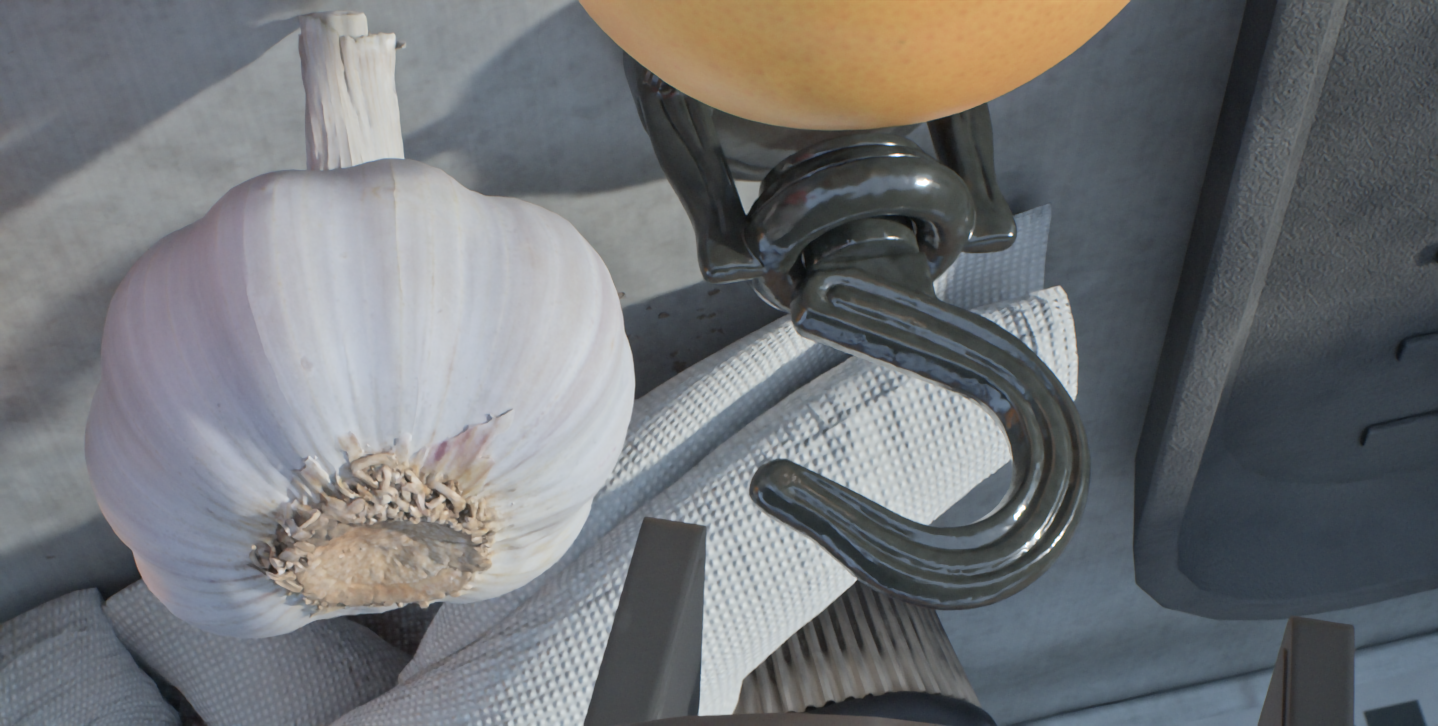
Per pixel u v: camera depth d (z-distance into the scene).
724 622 0.339
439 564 0.257
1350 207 0.364
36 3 0.274
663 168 0.295
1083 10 0.210
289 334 0.238
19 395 0.348
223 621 0.265
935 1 0.202
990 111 0.332
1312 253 0.374
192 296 0.245
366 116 0.279
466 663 0.346
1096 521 0.462
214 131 0.303
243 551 0.253
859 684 0.440
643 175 0.330
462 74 0.302
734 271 0.288
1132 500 0.457
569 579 0.342
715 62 0.213
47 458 0.365
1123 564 0.483
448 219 0.245
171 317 0.247
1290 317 0.392
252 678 0.397
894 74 0.210
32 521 0.382
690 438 0.348
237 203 0.246
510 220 0.250
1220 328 0.355
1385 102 0.339
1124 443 0.434
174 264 0.250
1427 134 0.349
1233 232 0.331
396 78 0.301
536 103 0.311
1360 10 0.317
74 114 0.294
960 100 0.217
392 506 0.246
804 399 0.345
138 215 0.315
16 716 0.403
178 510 0.253
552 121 0.315
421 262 0.242
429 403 0.242
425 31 0.293
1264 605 0.459
